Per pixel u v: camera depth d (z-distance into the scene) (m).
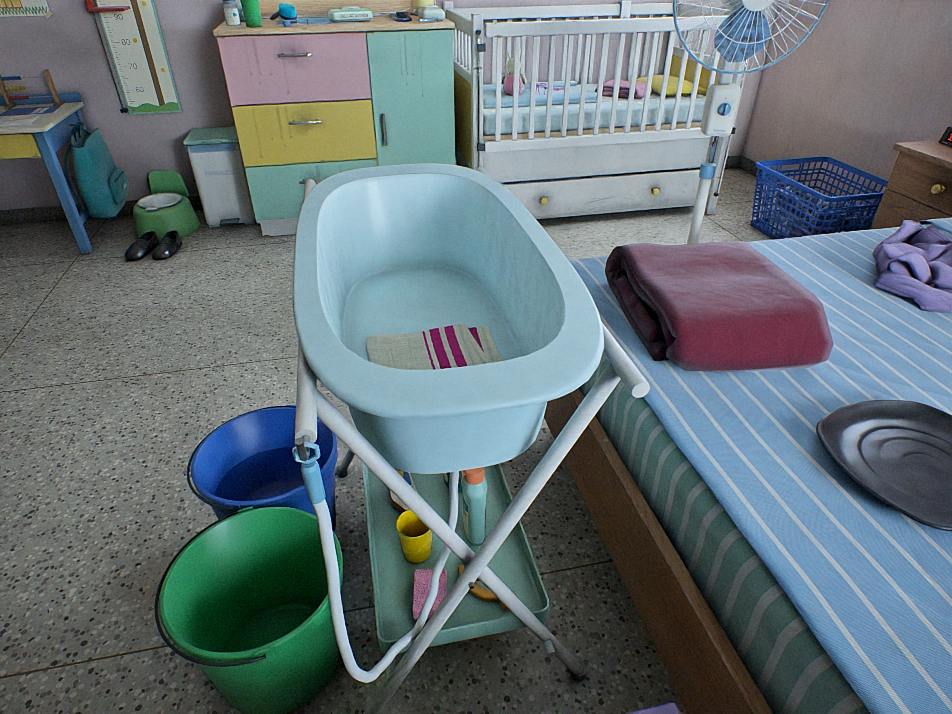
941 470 0.887
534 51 2.472
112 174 2.777
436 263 1.307
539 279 0.916
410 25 2.498
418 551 1.151
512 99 2.745
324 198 1.115
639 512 1.009
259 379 1.954
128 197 3.119
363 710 1.105
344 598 1.295
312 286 0.826
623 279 1.327
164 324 2.243
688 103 2.818
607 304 1.324
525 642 1.211
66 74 2.777
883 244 1.404
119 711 1.107
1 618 1.262
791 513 0.836
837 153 3.002
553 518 1.472
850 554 0.779
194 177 3.133
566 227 2.985
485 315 1.139
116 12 2.684
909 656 0.667
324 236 1.057
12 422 1.785
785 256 1.521
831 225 2.668
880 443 0.935
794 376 1.100
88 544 1.417
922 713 0.618
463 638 1.041
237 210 2.989
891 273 1.325
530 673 1.159
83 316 2.296
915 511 0.821
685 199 3.058
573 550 1.394
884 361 1.138
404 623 1.071
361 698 1.123
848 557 0.775
